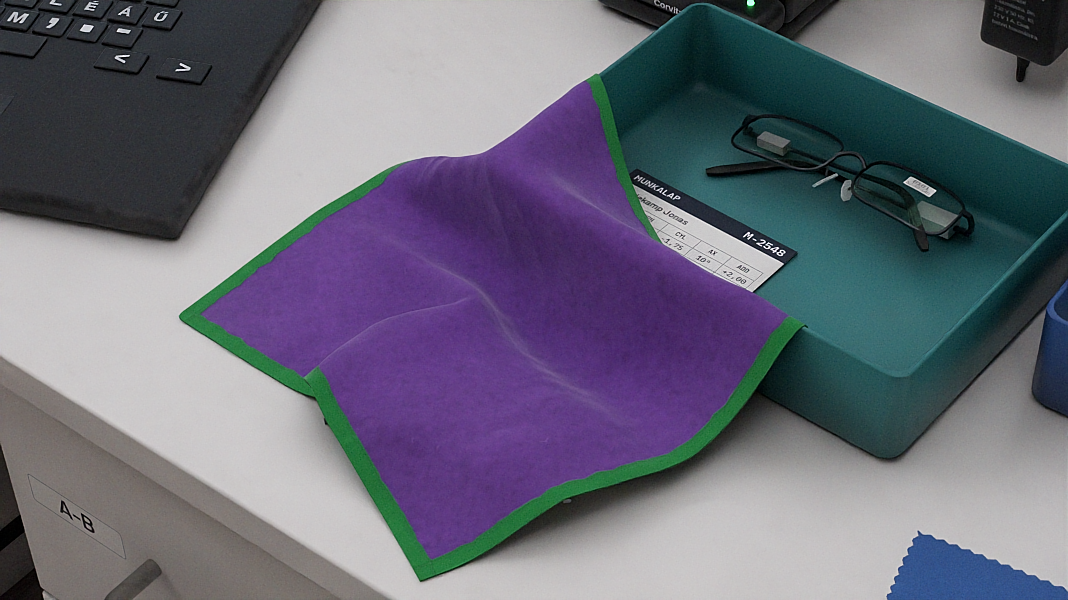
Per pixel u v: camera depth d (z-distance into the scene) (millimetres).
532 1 1215
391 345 983
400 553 924
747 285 1034
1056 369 956
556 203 1004
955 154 1057
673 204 1078
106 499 1072
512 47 1184
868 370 925
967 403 980
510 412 952
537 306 1025
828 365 940
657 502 941
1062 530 925
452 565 916
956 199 1050
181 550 1050
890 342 1006
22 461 1112
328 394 965
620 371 987
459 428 947
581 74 1165
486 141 1125
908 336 1008
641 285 980
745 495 943
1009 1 1102
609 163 1056
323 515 940
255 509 944
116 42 1166
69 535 1128
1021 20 1104
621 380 984
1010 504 936
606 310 995
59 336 1026
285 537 937
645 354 982
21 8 1194
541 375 975
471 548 920
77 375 1007
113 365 1011
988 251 1050
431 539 926
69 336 1026
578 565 917
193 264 1061
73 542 1130
